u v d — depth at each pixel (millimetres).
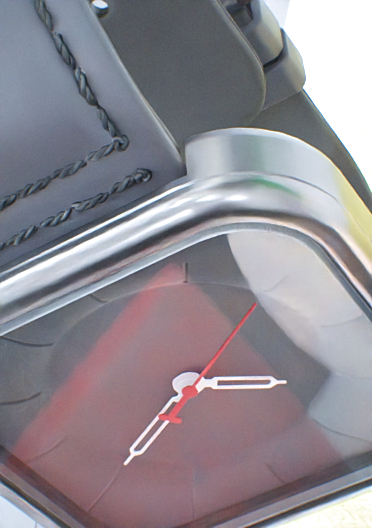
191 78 139
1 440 117
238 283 105
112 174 98
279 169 97
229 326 110
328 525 220
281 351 113
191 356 112
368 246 101
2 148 98
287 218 96
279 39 144
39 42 96
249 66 138
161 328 110
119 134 97
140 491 124
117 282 103
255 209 95
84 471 121
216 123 143
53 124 97
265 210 95
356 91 230
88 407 116
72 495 124
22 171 99
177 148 98
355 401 116
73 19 96
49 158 98
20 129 97
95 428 119
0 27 96
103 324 109
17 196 100
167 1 132
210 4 132
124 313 108
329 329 110
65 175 98
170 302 107
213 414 118
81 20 96
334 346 112
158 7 132
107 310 107
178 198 96
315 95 236
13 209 100
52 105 96
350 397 116
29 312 102
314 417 119
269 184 96
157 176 98
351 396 116
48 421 116
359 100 230
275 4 1331
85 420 118
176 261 102
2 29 96
